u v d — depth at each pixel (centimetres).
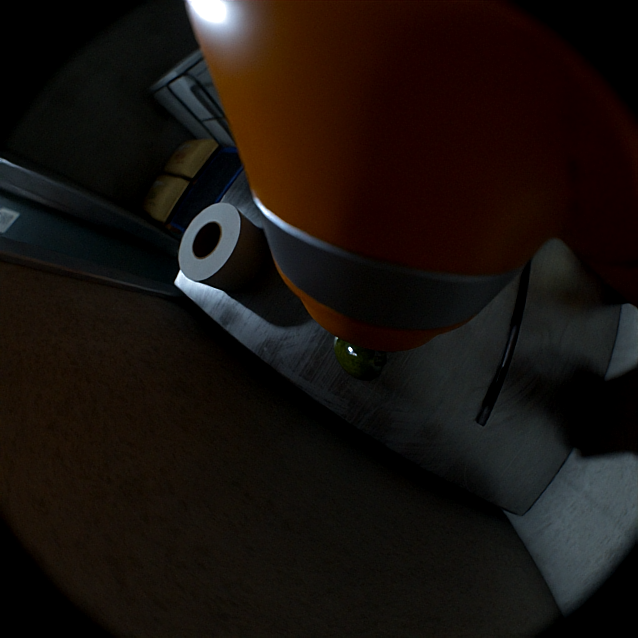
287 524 7.7
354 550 7.4
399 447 17.4
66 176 59.6
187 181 130.9
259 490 9.0
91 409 6.1
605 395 10.2
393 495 13.6
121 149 88.3
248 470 9.9
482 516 13.8
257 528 6.7
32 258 6.9
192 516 5.6
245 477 9.3
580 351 12.7
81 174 70.9
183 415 10.6
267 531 6.8
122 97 55.1
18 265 5.5
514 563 6.6
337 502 10.7
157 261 72.9
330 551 7.0
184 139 129.8
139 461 6.1
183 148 119.7
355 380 19.0
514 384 15.0
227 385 16.7
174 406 10.7
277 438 14.1
